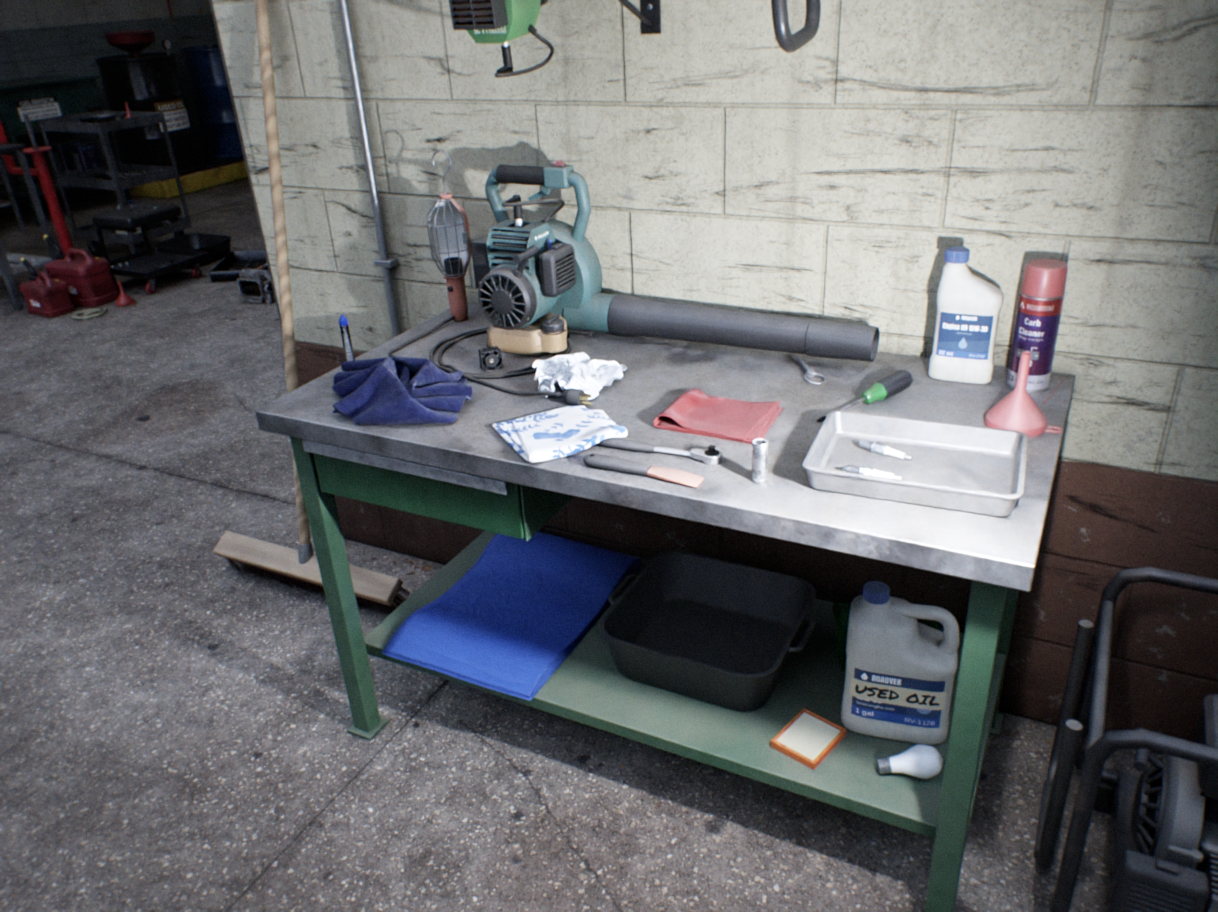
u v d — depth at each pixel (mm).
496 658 1951
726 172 1826
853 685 1702
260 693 2237
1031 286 1561
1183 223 1524
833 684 1866
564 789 1928
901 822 1586
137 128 7454
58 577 2727
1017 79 1543
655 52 1789
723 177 1832
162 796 1970
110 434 3585
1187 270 1549
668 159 1867
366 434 1627
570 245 1861
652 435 1559
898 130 1655
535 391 1708
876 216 1734
